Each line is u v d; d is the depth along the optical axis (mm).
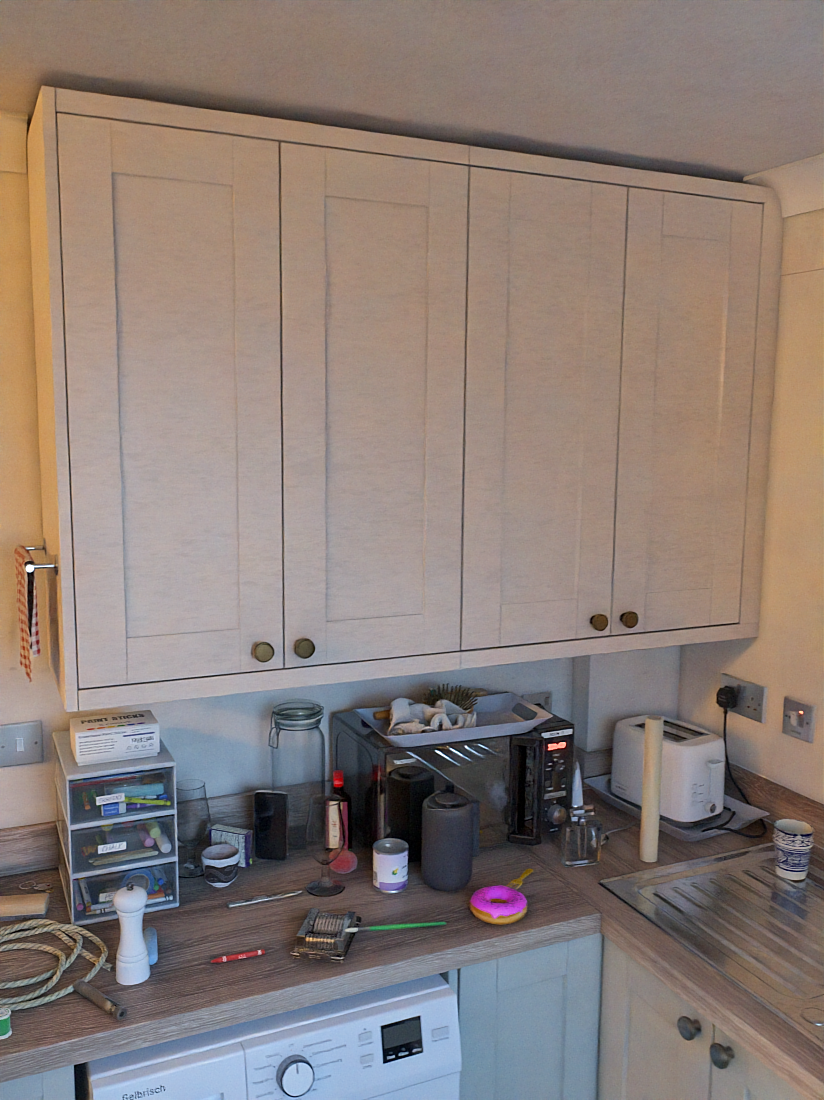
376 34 1363
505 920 1777
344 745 2133
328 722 2232
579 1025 1875
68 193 1550
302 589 1800
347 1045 1603
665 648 2515
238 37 1380
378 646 1880
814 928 1796
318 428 1772
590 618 2078
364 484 1828
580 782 2239
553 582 2032
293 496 1770
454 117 1739
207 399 1687
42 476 1862
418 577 1900
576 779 2230
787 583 2199
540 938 1784
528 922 1798
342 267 1756
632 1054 1814
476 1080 1790
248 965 1648
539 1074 1859
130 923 1582
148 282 1621
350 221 1751
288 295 1718
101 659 1666
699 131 1808
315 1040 1582
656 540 2129
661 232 2027
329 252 1742
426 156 1792
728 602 2232
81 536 1626
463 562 1934
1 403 1862
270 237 1691
